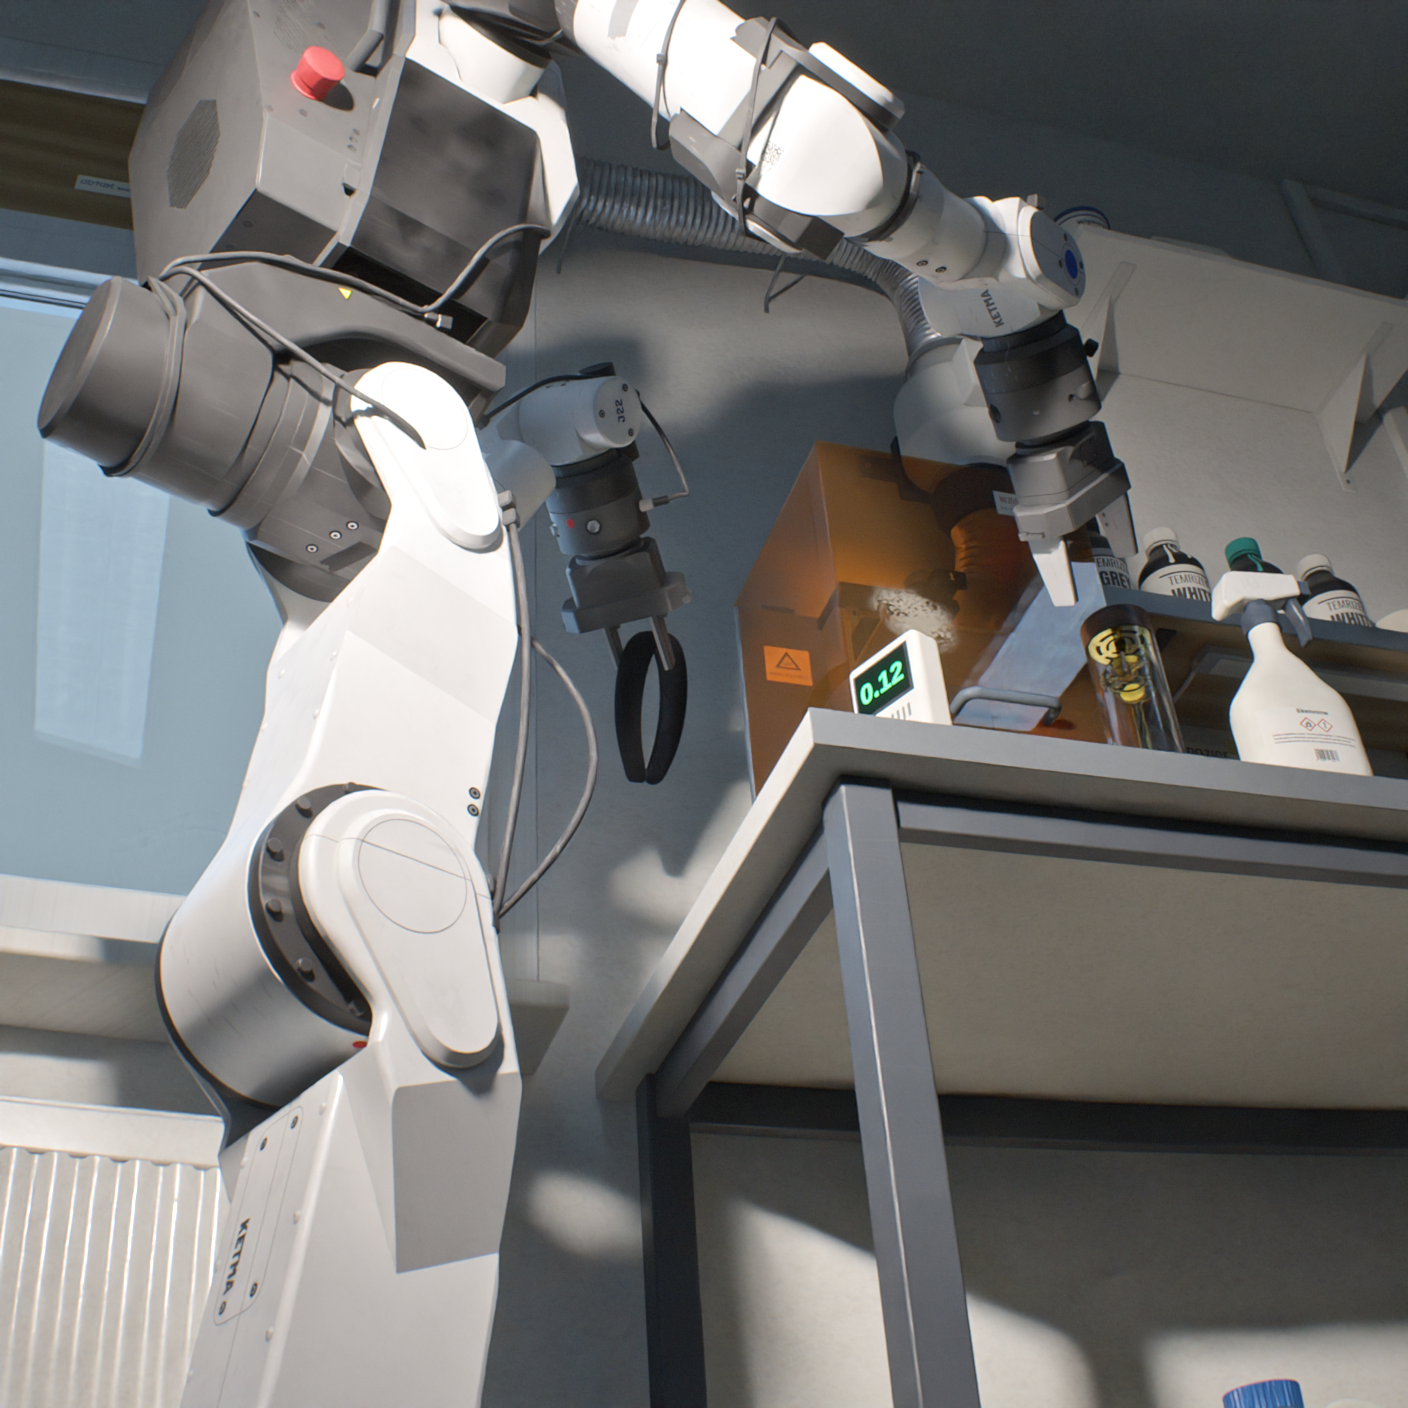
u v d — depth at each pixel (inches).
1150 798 51.99
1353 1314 69.00
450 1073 34.20
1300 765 54.76
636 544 66.13
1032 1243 67.25
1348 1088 70.51
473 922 36.28
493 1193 34.39
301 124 47.90
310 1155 33.31
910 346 95.09
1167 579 87.12
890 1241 41.40
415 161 49.55
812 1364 61.58
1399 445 109.36
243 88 48.54
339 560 45.89
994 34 116.62
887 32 116.05
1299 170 126.69
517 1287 60.38
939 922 56.78
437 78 51.47
